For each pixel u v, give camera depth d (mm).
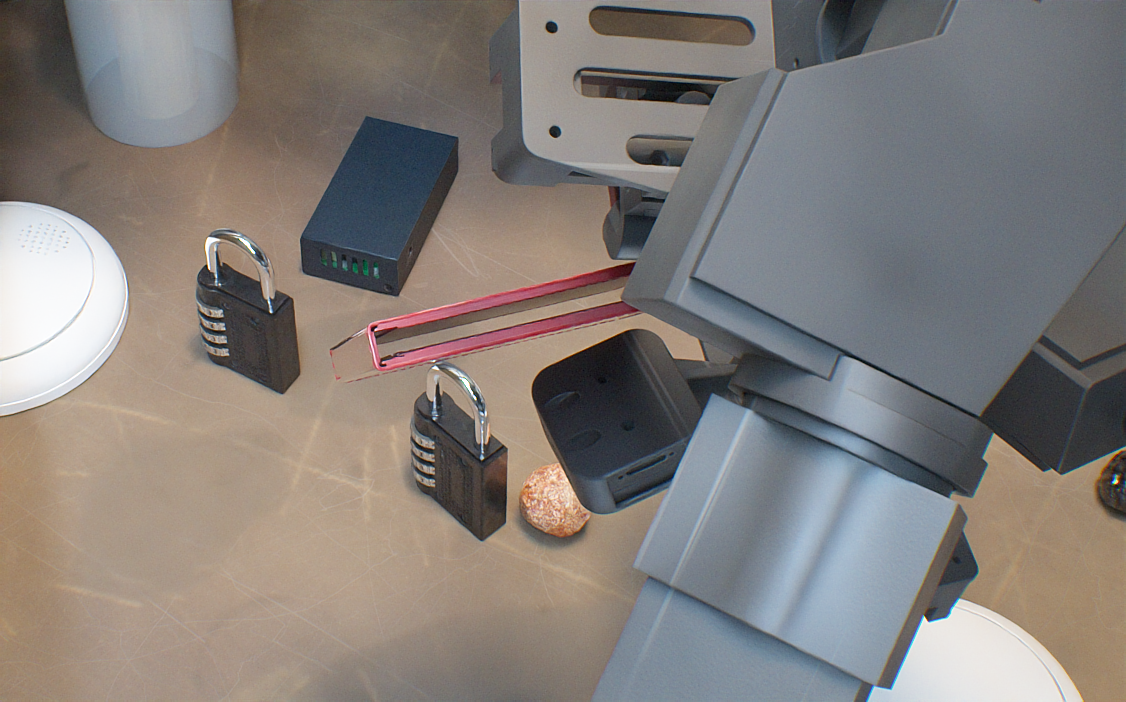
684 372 641
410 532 887
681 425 627
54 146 1069
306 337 969
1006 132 333
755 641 336
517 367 952
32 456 923
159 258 1009
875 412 326
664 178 437
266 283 897
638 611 344
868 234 330
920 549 328
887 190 330
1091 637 840
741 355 356
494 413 933
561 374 648
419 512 895
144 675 840
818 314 328
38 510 902
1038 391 540
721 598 335
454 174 1036
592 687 830
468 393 828
